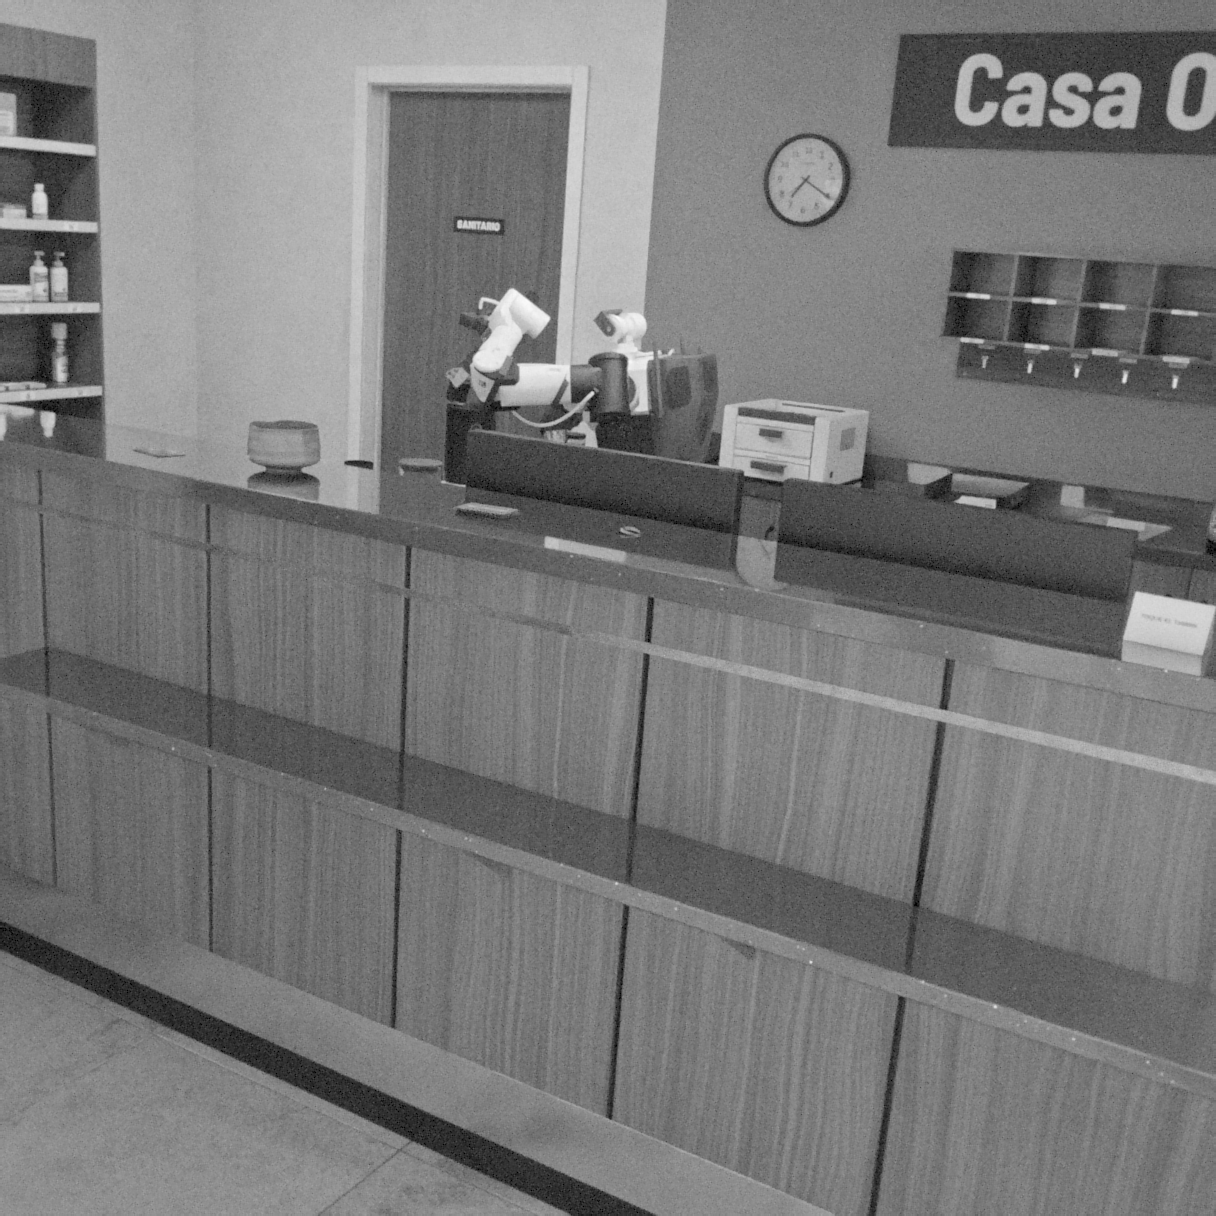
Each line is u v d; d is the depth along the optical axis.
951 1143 1.890
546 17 5.194
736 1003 2.024
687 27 4.920
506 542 2.011
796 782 1.903
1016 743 1.735
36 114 5.451
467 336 5.789
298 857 2.431
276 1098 2.562
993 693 1.738
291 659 2.346
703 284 5.081
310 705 2.344
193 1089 2.572
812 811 1.899
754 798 1.942
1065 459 4.549
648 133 5.075
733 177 4.942
